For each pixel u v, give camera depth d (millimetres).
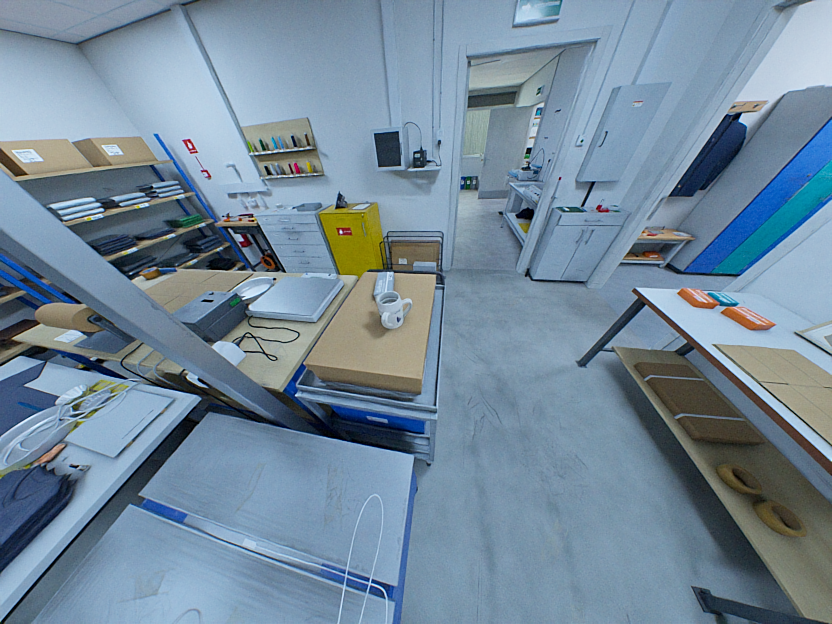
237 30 1670
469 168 7182
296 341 879
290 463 646
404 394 705
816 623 524
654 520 966
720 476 886
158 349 455
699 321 944
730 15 1227
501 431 1319
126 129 2271
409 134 1979
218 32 1694
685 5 1221
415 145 2031
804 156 1636
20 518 493
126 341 923
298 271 2896
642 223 1867
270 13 1578
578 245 2186
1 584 435
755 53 1145
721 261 2317
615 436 1252
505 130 5009
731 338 857
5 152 1416
